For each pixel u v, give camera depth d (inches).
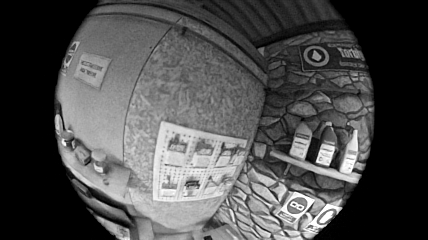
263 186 18.65
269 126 25.38
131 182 10.80
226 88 20.84
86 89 4.78
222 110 20.88
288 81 22.63
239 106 23.41
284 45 24.53
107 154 8.35
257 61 24.45
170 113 15.43
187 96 16.69
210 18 15.16
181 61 15.18
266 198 15.60
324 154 7.11
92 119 6.47
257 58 24.42
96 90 6.73
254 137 28.59
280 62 26.15
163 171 14.42
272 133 23.74
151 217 11.35
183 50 14.96
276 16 18.64
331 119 9.16
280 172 16.87
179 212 17.01
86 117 5.29
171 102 15.33
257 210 14.88
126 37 8.08
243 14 27.10
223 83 20.30
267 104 28.26
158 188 13.62
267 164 21.23
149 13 8.61
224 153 18.63
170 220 14.97
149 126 13.62
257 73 26.43
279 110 23.82
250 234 8.86
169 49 13.58
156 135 14.36
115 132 9.92
